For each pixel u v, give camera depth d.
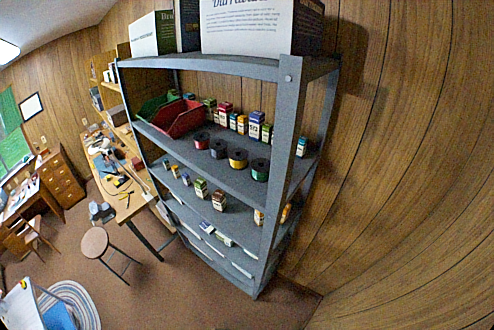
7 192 0.917
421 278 0.295
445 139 0.334
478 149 0.230
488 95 0.161
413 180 0.461
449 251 0.233
